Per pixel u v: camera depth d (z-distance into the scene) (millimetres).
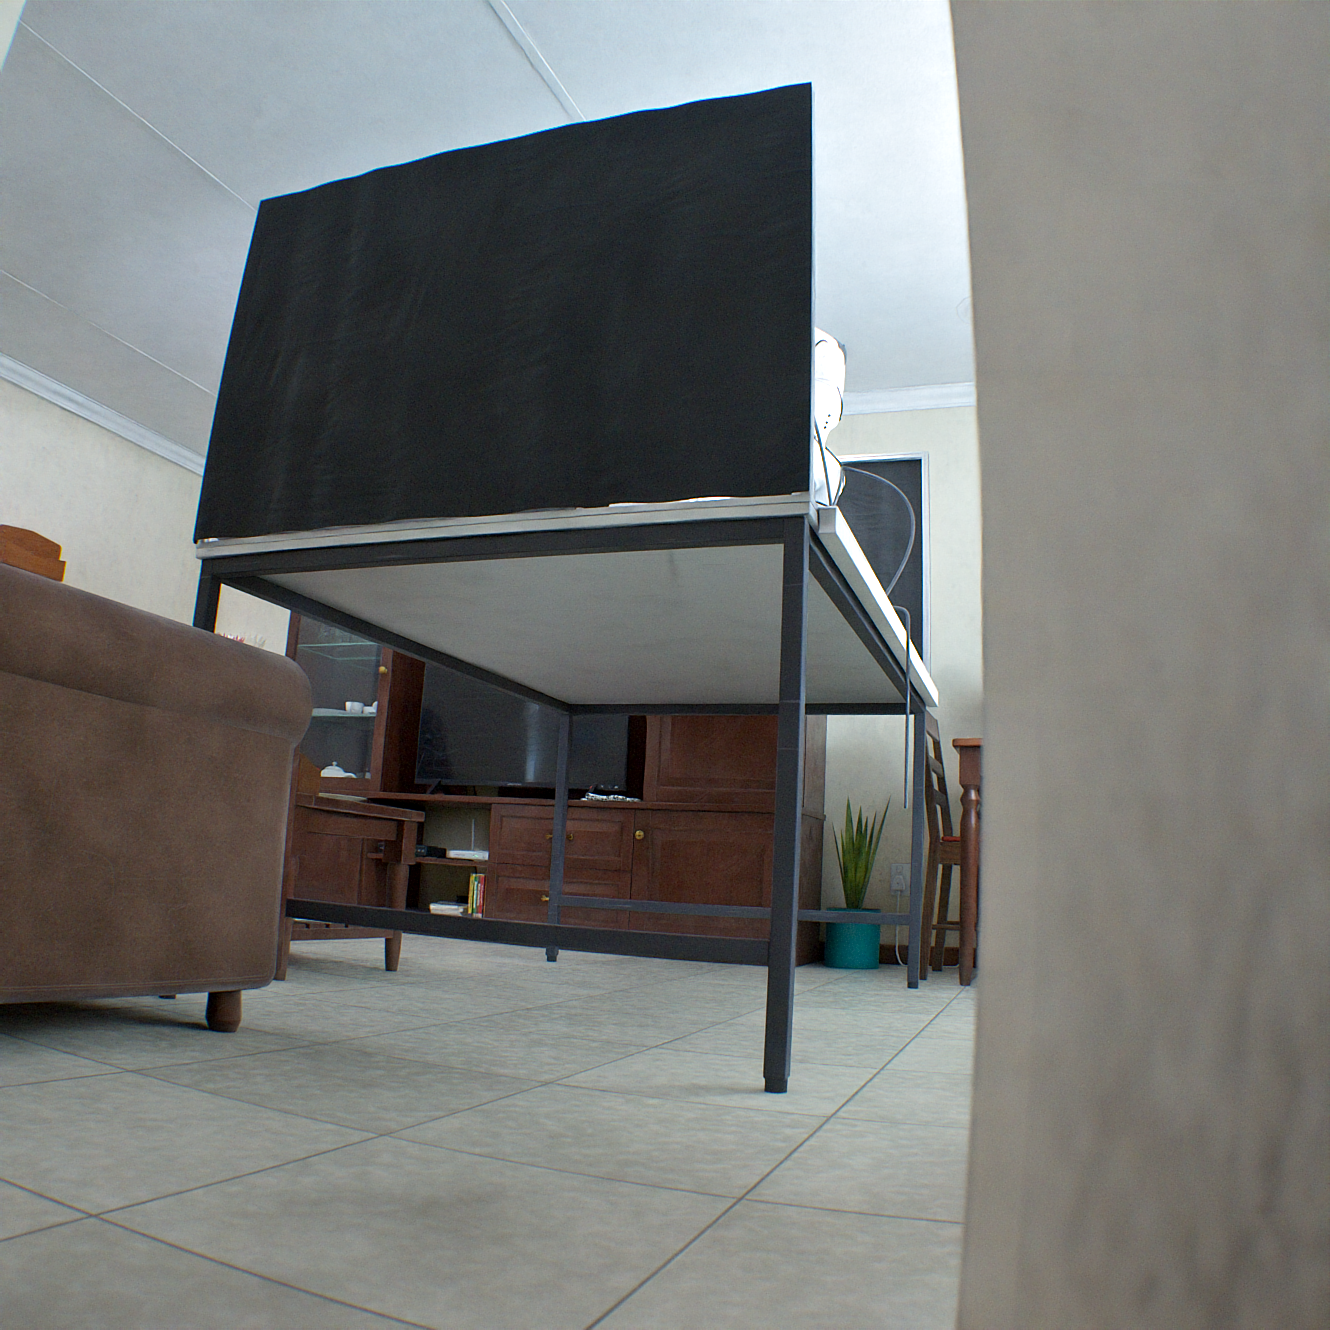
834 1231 852
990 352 420
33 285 3637
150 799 1412
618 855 3903
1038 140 431
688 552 1837
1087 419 401
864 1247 811
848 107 2678
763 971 3469
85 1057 1257
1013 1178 354
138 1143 924
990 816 385
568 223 1854
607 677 3051
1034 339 415
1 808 1177
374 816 2700
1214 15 413
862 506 3438
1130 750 372
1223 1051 339
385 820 2744
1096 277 410
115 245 3396
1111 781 372
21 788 1207
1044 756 382
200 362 4326
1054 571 394
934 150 2825
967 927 3164
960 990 2995
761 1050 1838
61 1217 701
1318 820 343
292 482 1938
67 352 4203
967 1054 1832
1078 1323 334
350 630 2445
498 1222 833
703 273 1742
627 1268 747
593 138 1885
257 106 2712
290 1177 892
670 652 2666
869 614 2188
